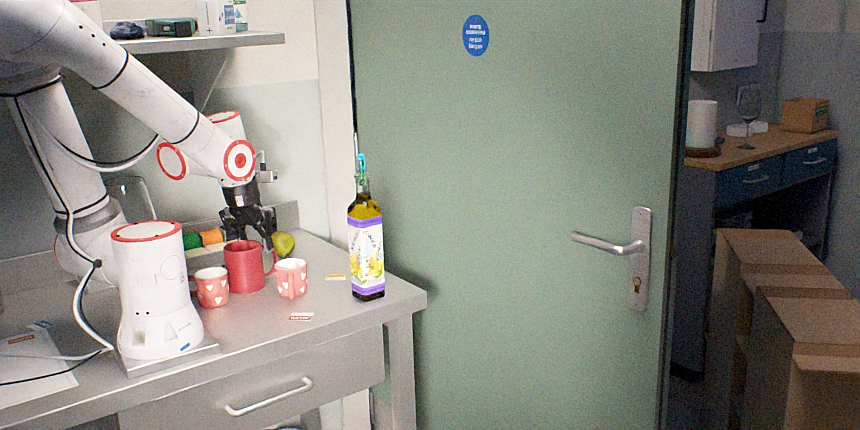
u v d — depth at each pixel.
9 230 1.603
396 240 2.026
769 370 1.868
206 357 1.305
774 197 3.381
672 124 1.260
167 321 1.271
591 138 1.407
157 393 1.246
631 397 1.454
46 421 1.145
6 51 1.102
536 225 1.574
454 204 1.788
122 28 1.473
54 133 1.217
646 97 1.291
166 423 1.280
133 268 1.236
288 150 1.969
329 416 2.238
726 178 2.641
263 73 1.882
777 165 2.843
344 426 2.267
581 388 1.561
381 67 1.922
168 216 1.809
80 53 1.102
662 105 1.268
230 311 1.494
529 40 1.486
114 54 1.143
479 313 1.793
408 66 1.827
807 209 3.267
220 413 1.340
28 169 1.601
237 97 1.853
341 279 1.642
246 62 1.848
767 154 2.782
